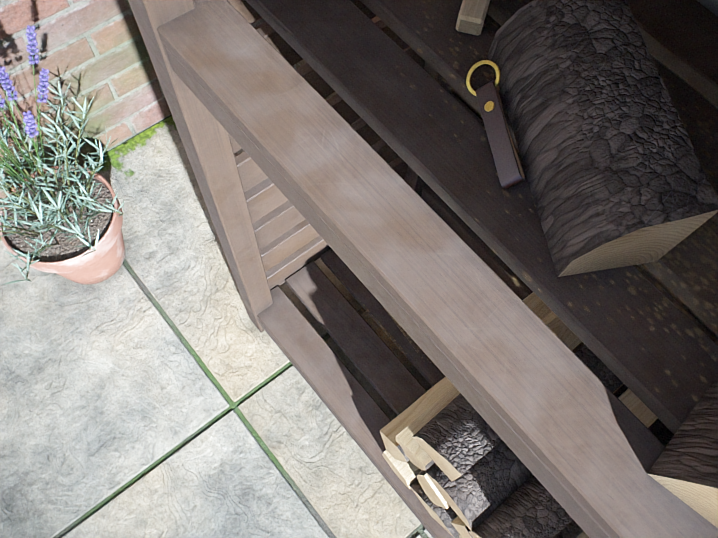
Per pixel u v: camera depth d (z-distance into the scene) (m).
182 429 1.462
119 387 1.494
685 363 0.543
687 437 0.501
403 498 1.336
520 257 0.575
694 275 0.576
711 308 0.564
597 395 0.529
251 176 1.060
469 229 1.489
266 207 1.175
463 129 0.628
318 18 0.676
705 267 0.579
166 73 0.734
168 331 1.552
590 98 0.552
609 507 0.494
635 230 0.507
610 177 0.527
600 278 0.571
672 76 0.664
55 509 1.385
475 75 0.656
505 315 0.554
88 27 1.414
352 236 0.577
